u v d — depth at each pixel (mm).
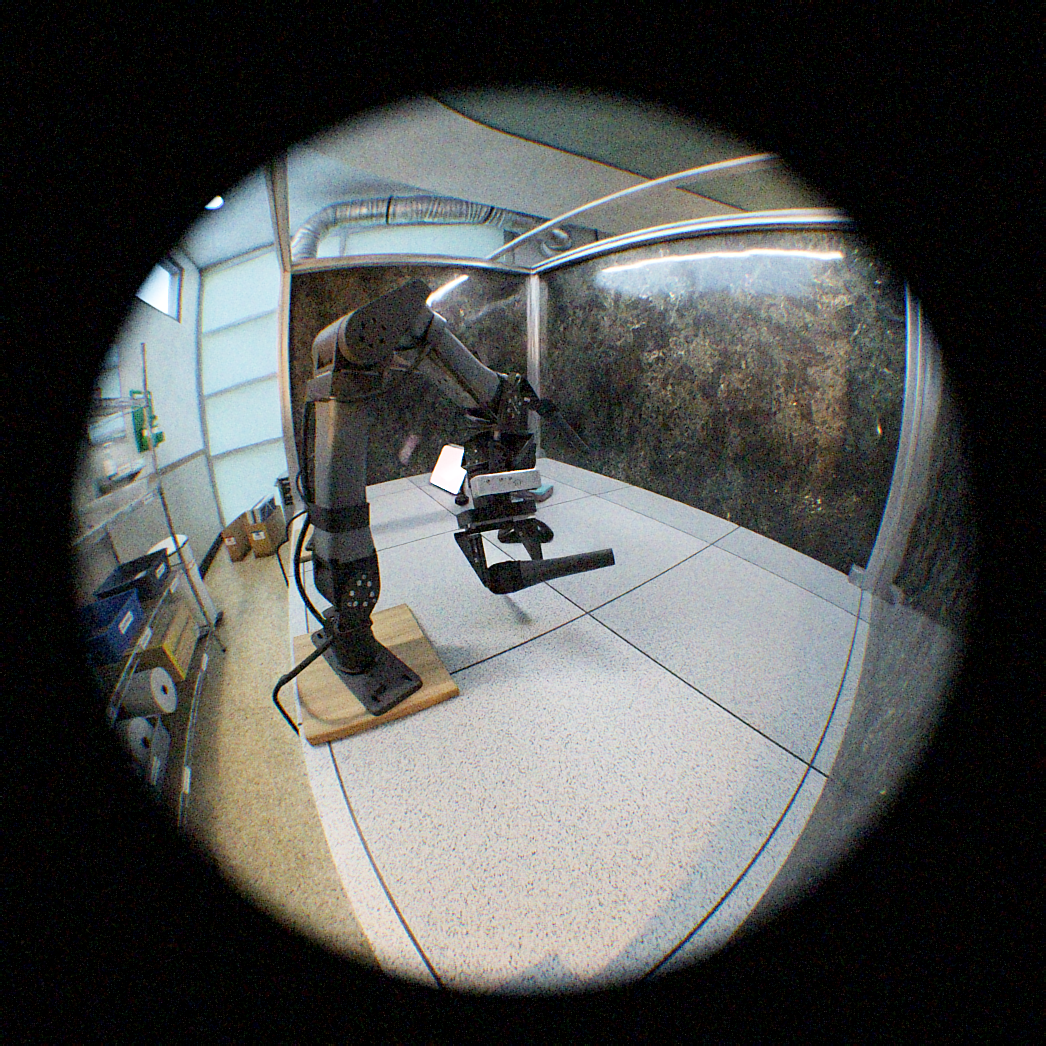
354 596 329
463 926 128
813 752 230
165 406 1269
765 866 137
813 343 479
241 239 1231
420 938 112
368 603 346
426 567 645
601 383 1099
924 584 178
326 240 1742
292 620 474
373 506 965
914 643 156
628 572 622
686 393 843
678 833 198
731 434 766
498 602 546
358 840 189
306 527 321
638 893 150
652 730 317
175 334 1218
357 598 332
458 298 1065
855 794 115
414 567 645
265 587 1780
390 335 276
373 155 683
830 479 555
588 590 573
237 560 2073
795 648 391
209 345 1724
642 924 122
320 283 761
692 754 278
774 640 417
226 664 1132
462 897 154
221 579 1818
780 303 503
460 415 1274
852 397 445
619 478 1161
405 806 234
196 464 1901
